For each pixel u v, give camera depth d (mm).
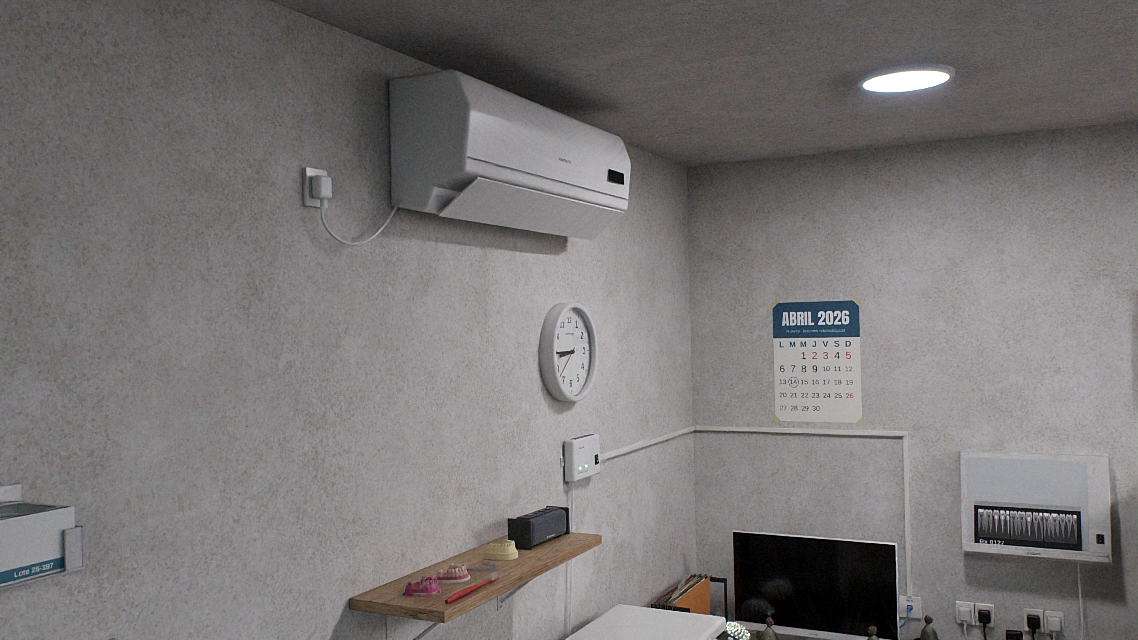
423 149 1889
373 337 1875
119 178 1372
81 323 1313
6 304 1219
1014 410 3018
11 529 1097
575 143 2251
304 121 1716
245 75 1593
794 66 2155
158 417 1421
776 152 3254
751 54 2050
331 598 1748
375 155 1895
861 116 2707
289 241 1675
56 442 1276
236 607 1546
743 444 3422
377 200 1897
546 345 2466
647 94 2386
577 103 2465
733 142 3054
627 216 3015
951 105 2593
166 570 1427
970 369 3077
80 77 1321
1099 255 2909
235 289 1562
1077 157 2935
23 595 1230
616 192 2479
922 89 2402
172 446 1443
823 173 3289
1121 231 2882
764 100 2481
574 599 2620
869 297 3220
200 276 1498
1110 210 2895
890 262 3189
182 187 1471
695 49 2002
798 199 3329
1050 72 2264
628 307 3003
